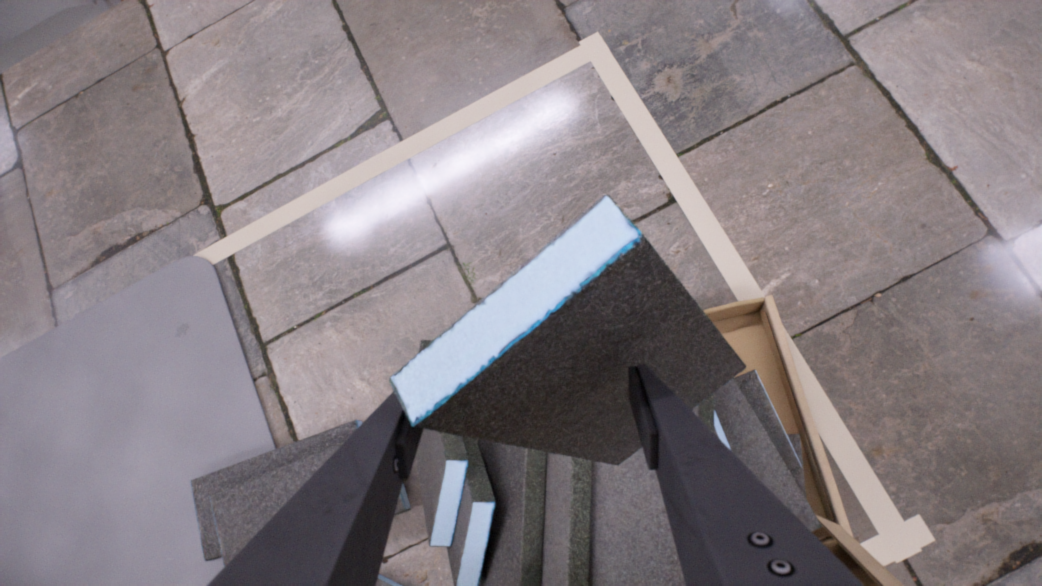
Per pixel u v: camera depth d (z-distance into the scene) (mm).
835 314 467
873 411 447
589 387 174
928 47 504
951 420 436
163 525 517
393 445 140
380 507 127
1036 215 458
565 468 341
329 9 621
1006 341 442
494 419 157
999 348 442
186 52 641
